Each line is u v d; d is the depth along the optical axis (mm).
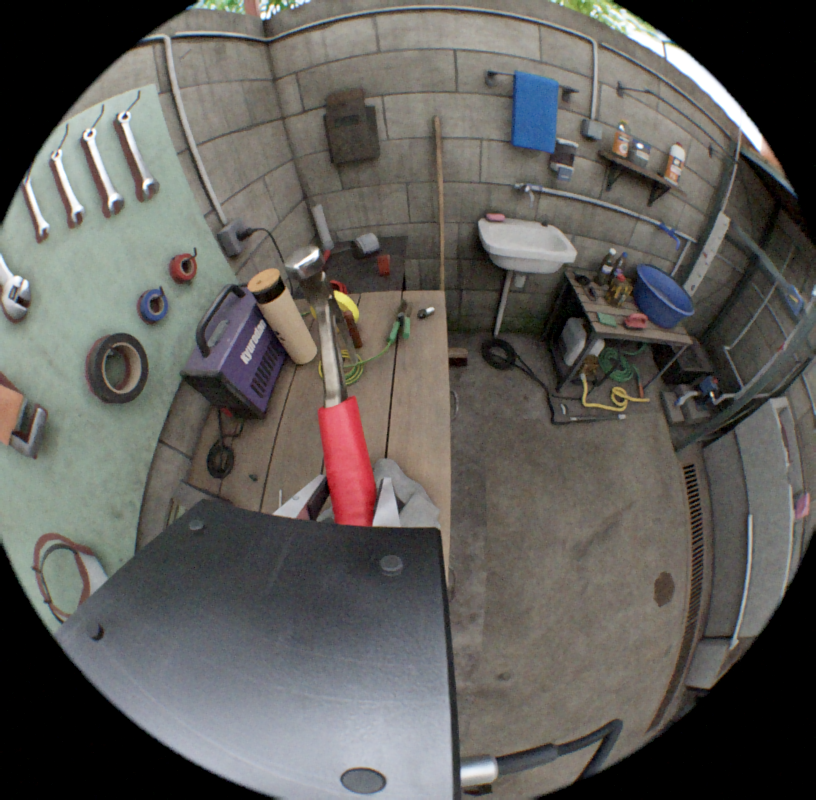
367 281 986
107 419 255
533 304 1491
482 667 705
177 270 382
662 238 868
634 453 1166
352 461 147
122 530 236
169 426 440
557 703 455
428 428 507
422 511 372
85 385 208
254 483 467
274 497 451
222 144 425
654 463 1103
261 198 695
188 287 447
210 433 536
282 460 492
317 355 631
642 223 852
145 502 335
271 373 561
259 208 699
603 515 1026
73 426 176
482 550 1048
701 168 383
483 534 1089
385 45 391
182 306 438
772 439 370
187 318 459
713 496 822
